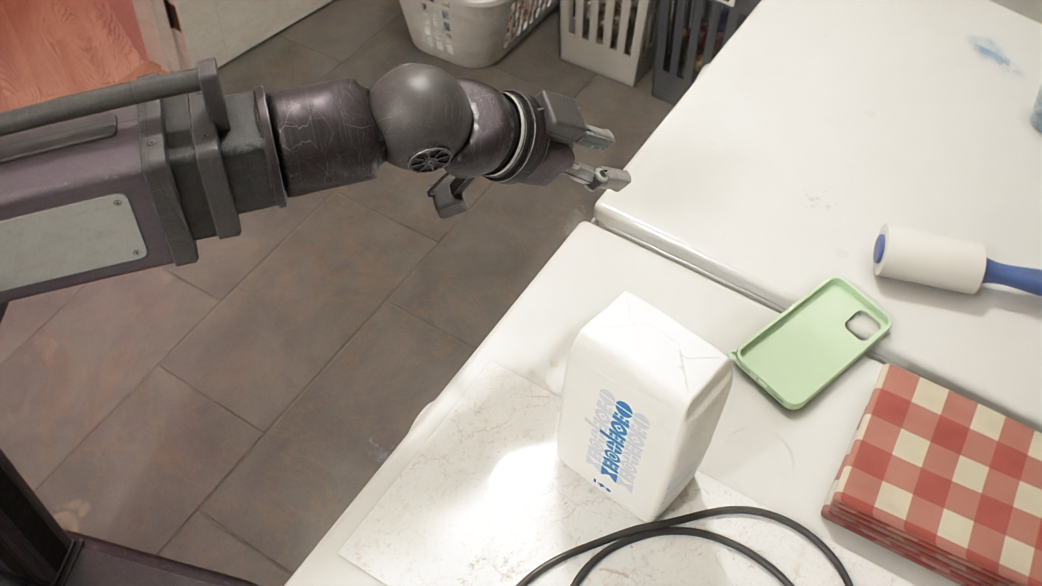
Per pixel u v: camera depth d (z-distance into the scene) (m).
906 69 1.134
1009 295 0.919
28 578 1.438
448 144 0.648
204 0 2.444
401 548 0.749
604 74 2.632
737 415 0.830
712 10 2.266
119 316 2.112
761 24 1.175
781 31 1.168
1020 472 0.754
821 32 1.171
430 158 0.650
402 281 2.187
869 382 0.853
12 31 2.770
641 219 0.966
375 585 0.733
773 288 0.919
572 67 2.657
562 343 0.873
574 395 0.710
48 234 0.584
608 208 0.976
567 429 0.749
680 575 0.739
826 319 0.888
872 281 0.925
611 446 0.714
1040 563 0.704
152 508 1.833
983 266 0.880
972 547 0.713
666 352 0.655
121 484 1.862
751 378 0.854
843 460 0.795
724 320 0.892
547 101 0.703
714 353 0.657
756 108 1.075
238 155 0.607
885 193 1.000
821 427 0.824
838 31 1.175
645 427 0.670
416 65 0.649
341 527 0.761
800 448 0.811
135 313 2.118
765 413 0.832
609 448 0.718
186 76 0.578
